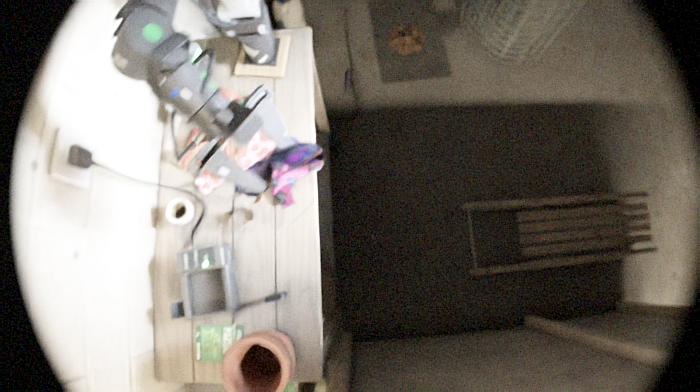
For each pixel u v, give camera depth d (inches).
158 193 28.30
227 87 30.49
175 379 24.91
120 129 23.53
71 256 17.96
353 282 57.16
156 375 24.94
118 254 22.64
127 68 11.94
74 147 17.59
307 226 27.64
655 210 59.79
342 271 57.57
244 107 12.56
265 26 25.88
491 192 60.59
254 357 23.48
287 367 19.81
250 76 30.57
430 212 59.80
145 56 11.30
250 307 26.23
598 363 31.51
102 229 21.12
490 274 57.40
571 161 61.94
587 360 33.13
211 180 28.33
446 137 62.93
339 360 38.69
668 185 60.94
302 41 31.55
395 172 61.44
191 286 25.36
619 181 61.09
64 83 17.43
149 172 27.39
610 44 68.35
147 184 27.02
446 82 65.50
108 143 22.12
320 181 52.20
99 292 20.18
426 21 68.52
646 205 50.93
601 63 67.07
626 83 66.08
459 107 64.30
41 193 15.78
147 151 27.18
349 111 64.11
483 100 64.66
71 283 17.70
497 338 48.68
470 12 69.46
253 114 12.34
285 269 26.89
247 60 30.48
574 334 41.12
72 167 18.03
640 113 64.49
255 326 25.91
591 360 32.87
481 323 55.61
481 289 56.85
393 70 65.85
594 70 66.61
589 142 62.84
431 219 59.52
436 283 57.11
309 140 29.30
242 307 26.23
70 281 17.63
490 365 36.67
